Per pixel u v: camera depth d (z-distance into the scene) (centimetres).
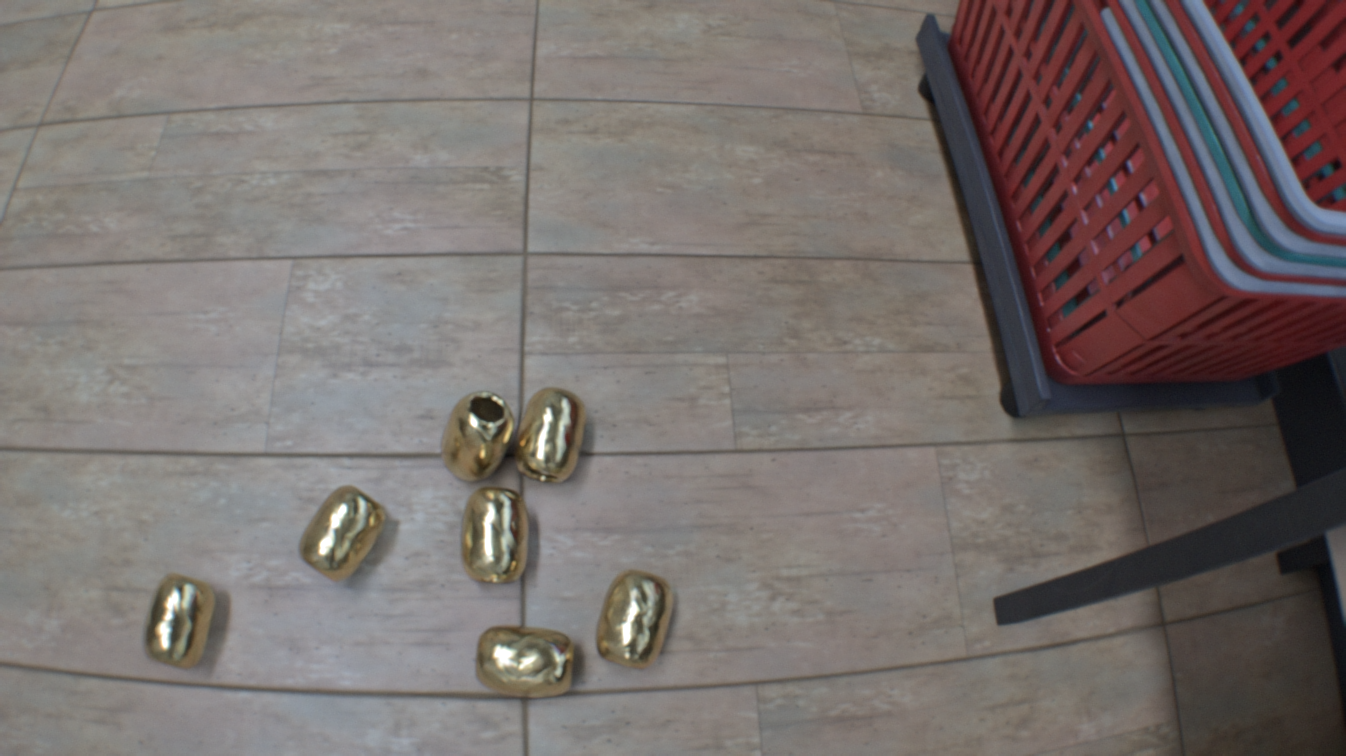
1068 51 48.0
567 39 73.4
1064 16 48.1
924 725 51.6
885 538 57.1
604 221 65.1
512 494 51.2
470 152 66.4
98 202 60.0
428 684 48.9
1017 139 57.8
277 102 66.5
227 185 62.2
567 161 67.2
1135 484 61.7
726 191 68.0
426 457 55.3
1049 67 50.9
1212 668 55.4
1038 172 54.9
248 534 51.1
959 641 54.4
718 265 64.8
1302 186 54.5
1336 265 32.6
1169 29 36.1
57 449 51.1
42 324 54.8
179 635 43.9
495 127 67.9
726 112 71.8
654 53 73.9
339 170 64.2
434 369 58.0
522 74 70.8
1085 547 58.6
